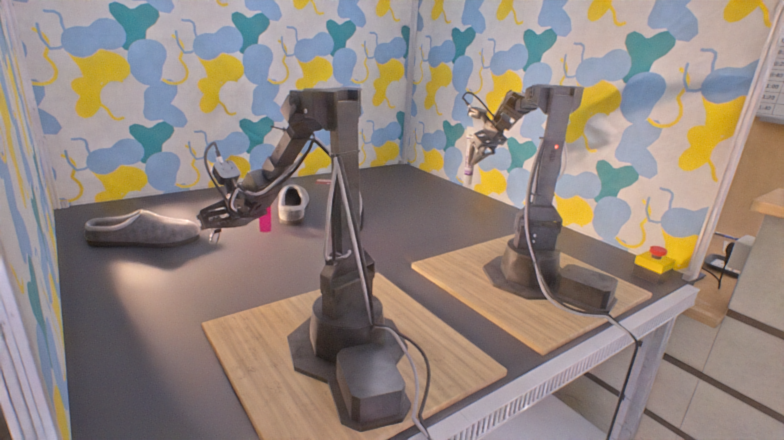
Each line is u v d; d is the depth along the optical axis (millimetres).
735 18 1017
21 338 327
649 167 1227
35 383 342
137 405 683
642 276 1161
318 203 1544
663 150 1190
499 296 1013
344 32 1729
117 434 633
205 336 845
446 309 977
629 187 1281
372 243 1268
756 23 989
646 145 1223
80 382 720
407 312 932
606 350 912
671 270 1157
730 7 1021
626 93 1241
